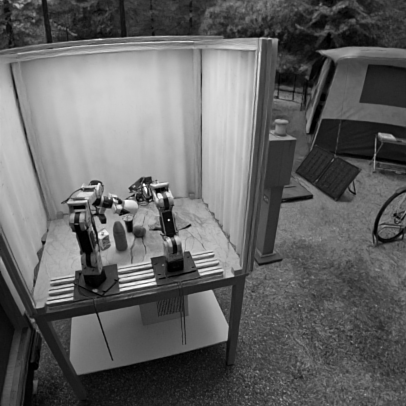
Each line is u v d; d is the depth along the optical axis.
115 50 1.474
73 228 1.117
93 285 1.275
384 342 1.972
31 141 1.588
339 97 5.011
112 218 1.882
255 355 1.950
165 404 1.667
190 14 18.828
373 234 2.931
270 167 2.242
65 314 1.262
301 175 4.505
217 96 1.538
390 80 4.641
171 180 2.042
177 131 1.869
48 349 1.972
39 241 1.598
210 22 13.794
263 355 1.947
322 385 1.735
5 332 1.433
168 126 1.841
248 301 2.375
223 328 1.868
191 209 1.972
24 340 1.505
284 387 1.742
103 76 1.581
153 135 1.850
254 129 1.055
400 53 4.304
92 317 1.941
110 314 1.966
